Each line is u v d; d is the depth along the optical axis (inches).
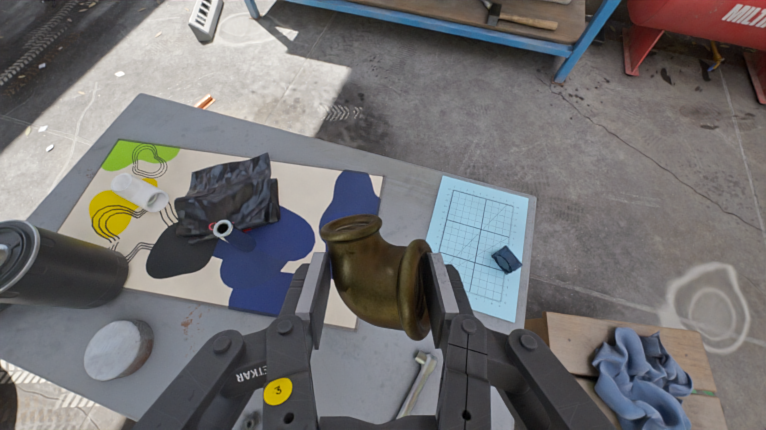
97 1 63.50
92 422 31.16
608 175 44.80
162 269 14.93
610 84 53.16
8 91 52.03
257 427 12.19
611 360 22.59
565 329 24.63
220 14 61.60
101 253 13.31
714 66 48.79
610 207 42.46
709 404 22.30
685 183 44.25
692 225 41.28
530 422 3.54
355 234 4.96
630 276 38.16
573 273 38.31
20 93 51.82
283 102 50.91
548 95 51.90
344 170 17.52
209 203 14.91
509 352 3.66
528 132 48.31
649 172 45.07
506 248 14.18
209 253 15.30
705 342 34.76
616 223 41.38
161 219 16.12
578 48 46.64
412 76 53.78
